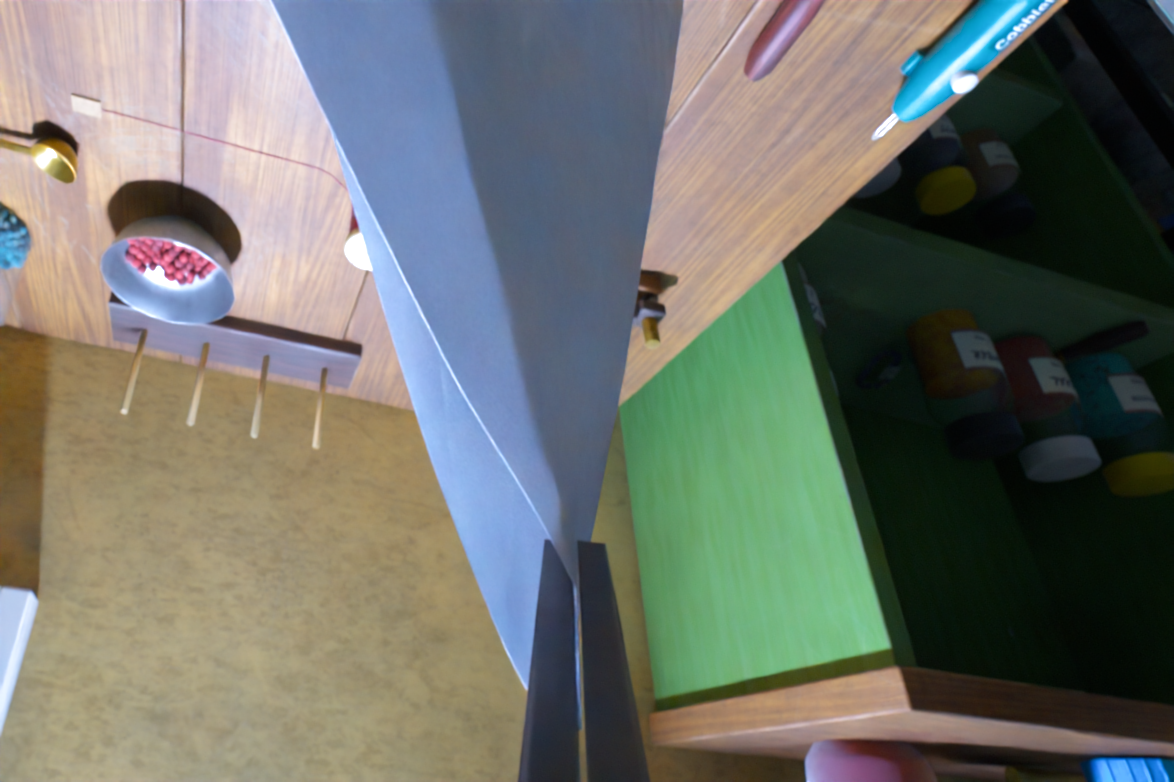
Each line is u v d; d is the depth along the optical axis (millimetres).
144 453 609
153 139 437
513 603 110
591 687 67
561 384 110
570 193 124
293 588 592
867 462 844
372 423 687
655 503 685
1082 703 436
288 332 594
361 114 87
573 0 139
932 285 686
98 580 552
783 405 543
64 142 433
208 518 599
